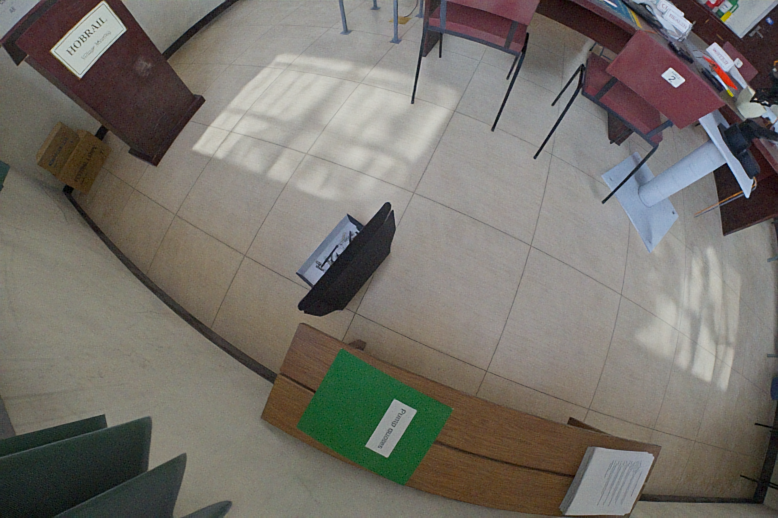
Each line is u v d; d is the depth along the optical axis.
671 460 0.789
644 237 1.092
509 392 0.962
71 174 1.070
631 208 1.132
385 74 1.362
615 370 0.955
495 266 1.084
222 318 1.050
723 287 1.013
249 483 0.367
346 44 1.457
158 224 1.171
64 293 0.437
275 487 0.393
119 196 1.238
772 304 0.938
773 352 0.836
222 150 1.263
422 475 0.530
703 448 0.767
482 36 0.843
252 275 1.093
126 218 1.193
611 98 0.740
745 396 0.799
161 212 1.188
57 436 0.119
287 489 0.404
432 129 1.251
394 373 0.592
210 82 1.436
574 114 1.298
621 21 0.547
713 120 0.543
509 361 0.992
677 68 0.402
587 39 1.567
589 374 0.960
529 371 0.979
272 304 1.062
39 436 0.098
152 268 1.111
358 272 0.898
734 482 0.626
